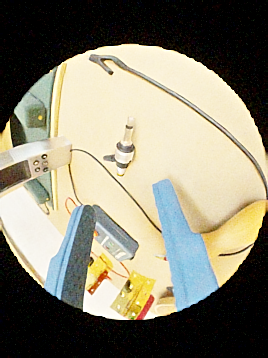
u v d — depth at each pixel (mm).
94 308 401
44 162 164
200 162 105
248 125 73
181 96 87
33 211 551
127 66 94
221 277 149
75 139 181
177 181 125
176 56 76
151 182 143
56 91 147
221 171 99
